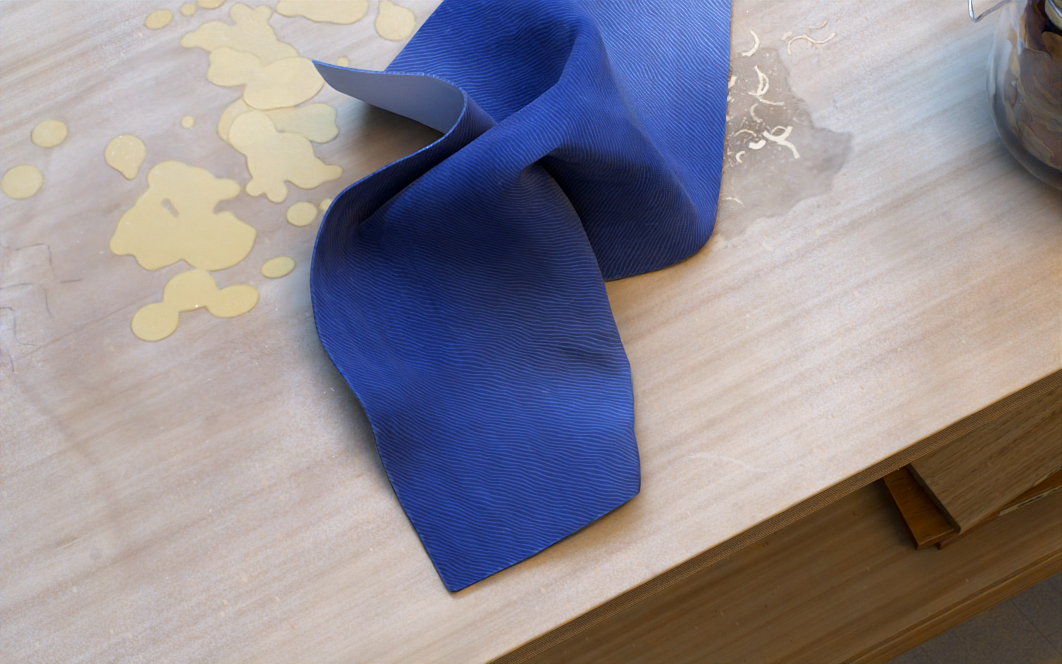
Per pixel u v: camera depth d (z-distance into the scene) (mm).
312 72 1239
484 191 1142
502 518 1148
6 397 1179
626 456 1150
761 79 1233
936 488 1864
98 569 1146
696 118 1224
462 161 1150
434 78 1166
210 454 1166
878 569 1888
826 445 1162
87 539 1152
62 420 1174
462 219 1156
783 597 1881
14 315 1194
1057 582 2027
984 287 1191
